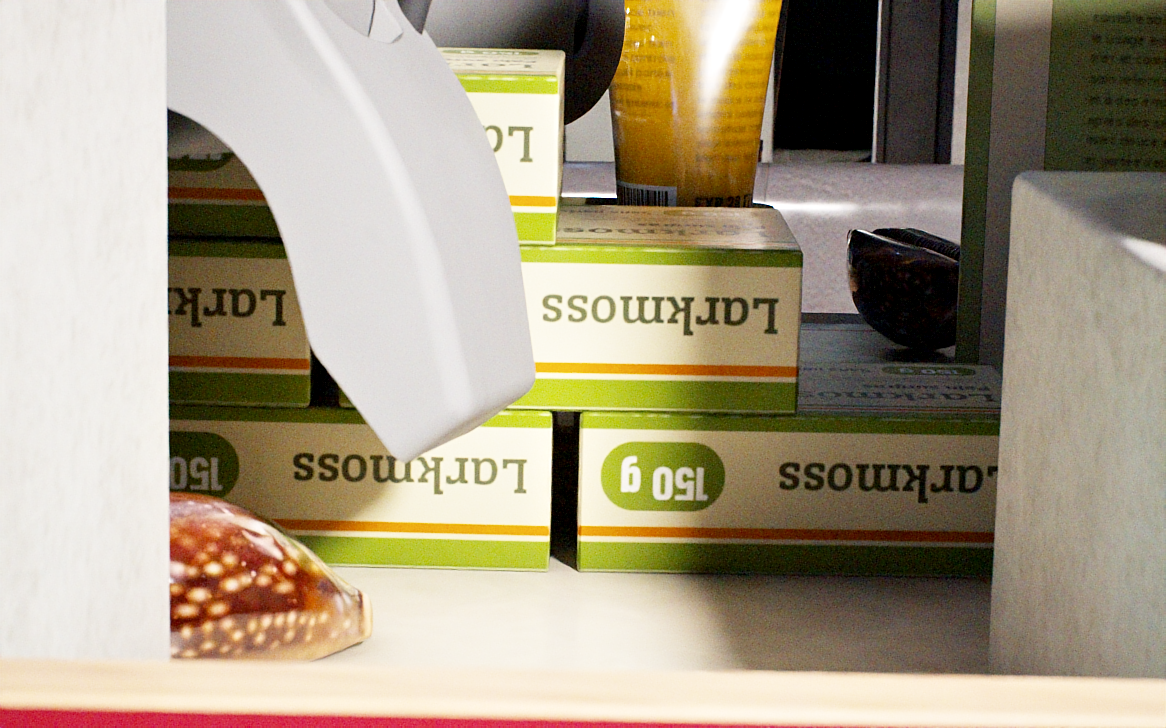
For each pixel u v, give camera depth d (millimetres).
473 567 644
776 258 632
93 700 282
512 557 644
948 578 647
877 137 3200
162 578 502
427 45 584
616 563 645
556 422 688
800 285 633
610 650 589
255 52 516
